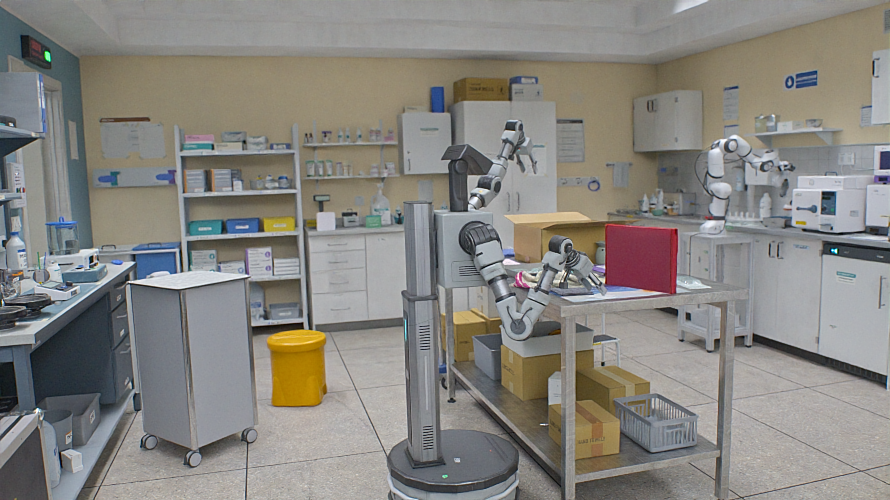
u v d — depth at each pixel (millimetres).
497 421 3667
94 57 5581
